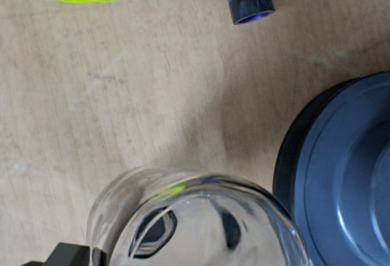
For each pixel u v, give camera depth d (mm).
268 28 205
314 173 187
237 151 200
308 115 203
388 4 220
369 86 193
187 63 195
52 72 182
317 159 188
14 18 179
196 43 197
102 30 187
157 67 192
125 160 188
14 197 177
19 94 179
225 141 198
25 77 180
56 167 181
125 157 188
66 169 182
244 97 201
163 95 193
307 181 186
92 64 186
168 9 194
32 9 181
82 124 184
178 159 193
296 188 184
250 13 186
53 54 183
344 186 186
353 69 214
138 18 191
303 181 185
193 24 197
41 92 181
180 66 195
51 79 182
